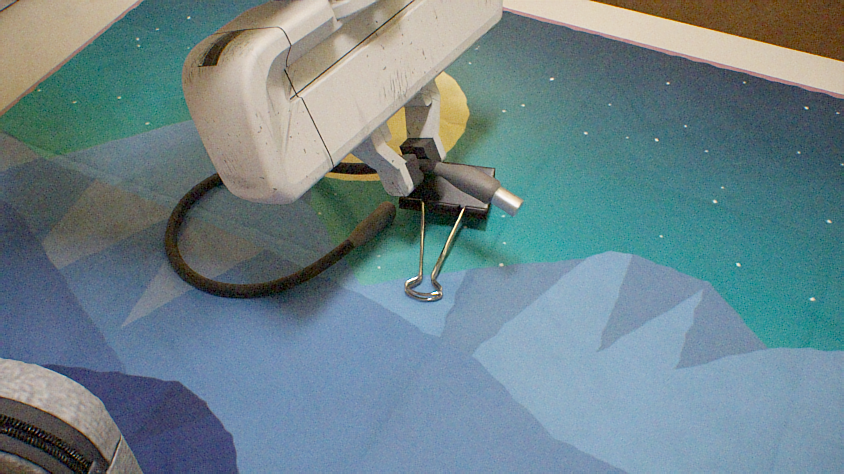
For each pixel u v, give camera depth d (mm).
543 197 560
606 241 534
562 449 444
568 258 526
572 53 655
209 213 560
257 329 500
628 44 660
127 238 549
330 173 581
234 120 407
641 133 596
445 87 635
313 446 450
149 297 518
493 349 485
